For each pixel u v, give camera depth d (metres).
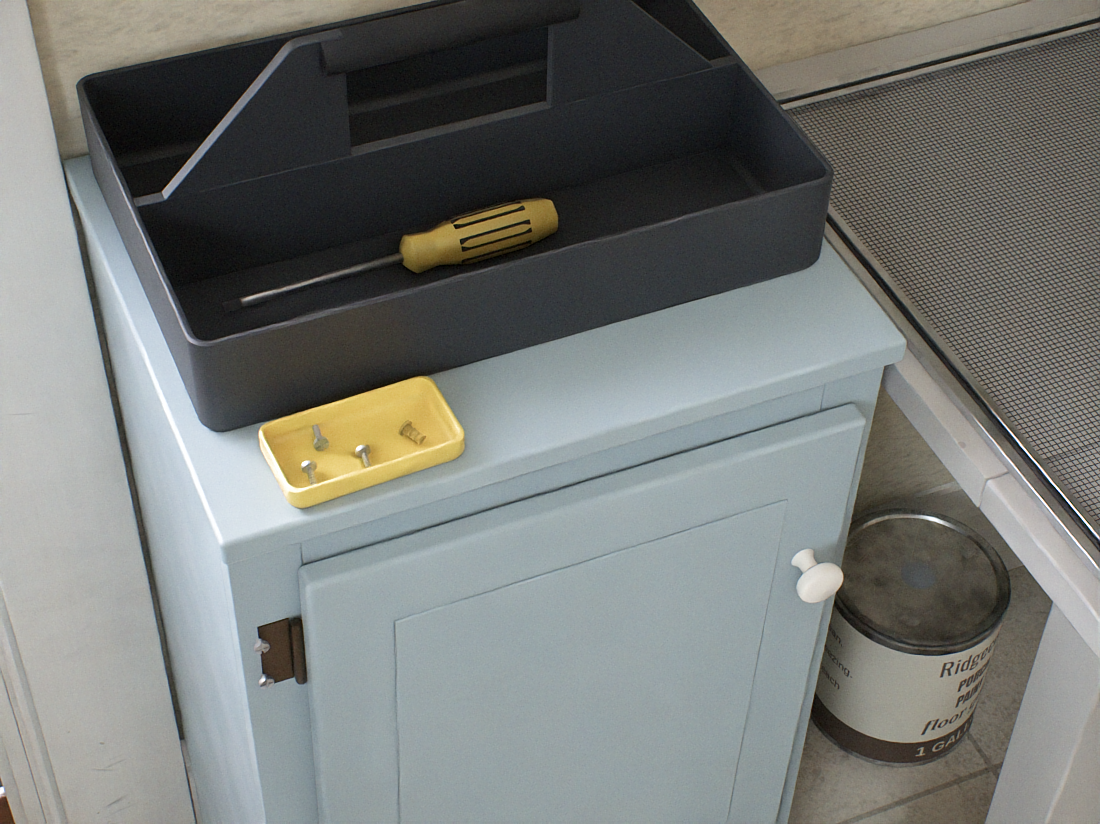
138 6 1.136
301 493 0.976
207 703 1.337
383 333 1.017
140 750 1.603
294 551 1.014
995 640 1.747
